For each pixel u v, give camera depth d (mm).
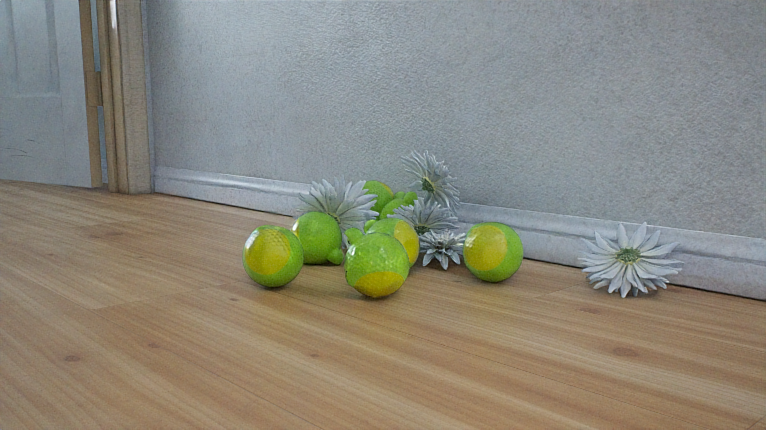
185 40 1733
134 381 601
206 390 580
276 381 598
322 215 1027
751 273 828
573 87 981
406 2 1190
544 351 665
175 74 1787
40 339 712
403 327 740
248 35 1536
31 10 1996
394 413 534
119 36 1822
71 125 1953
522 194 1062
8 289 909
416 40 1183
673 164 891
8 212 1580
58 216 1515
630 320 758
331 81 1352
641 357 647
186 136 1781
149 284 928
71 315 793
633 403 548
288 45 1437
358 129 1311
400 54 1213
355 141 1321
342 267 1017
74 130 1948
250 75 1547
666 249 872
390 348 677
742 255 833
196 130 1742
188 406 550
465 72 1115
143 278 961
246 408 545
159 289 903
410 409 541
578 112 979
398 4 1204
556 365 629
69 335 723
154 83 1874
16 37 2061
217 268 1017
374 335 715
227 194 1651
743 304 814
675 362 634
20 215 1534
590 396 562
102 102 1935
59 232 1321
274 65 1479
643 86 908
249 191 1582
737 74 825
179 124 1800
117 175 1910
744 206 835
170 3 1767
